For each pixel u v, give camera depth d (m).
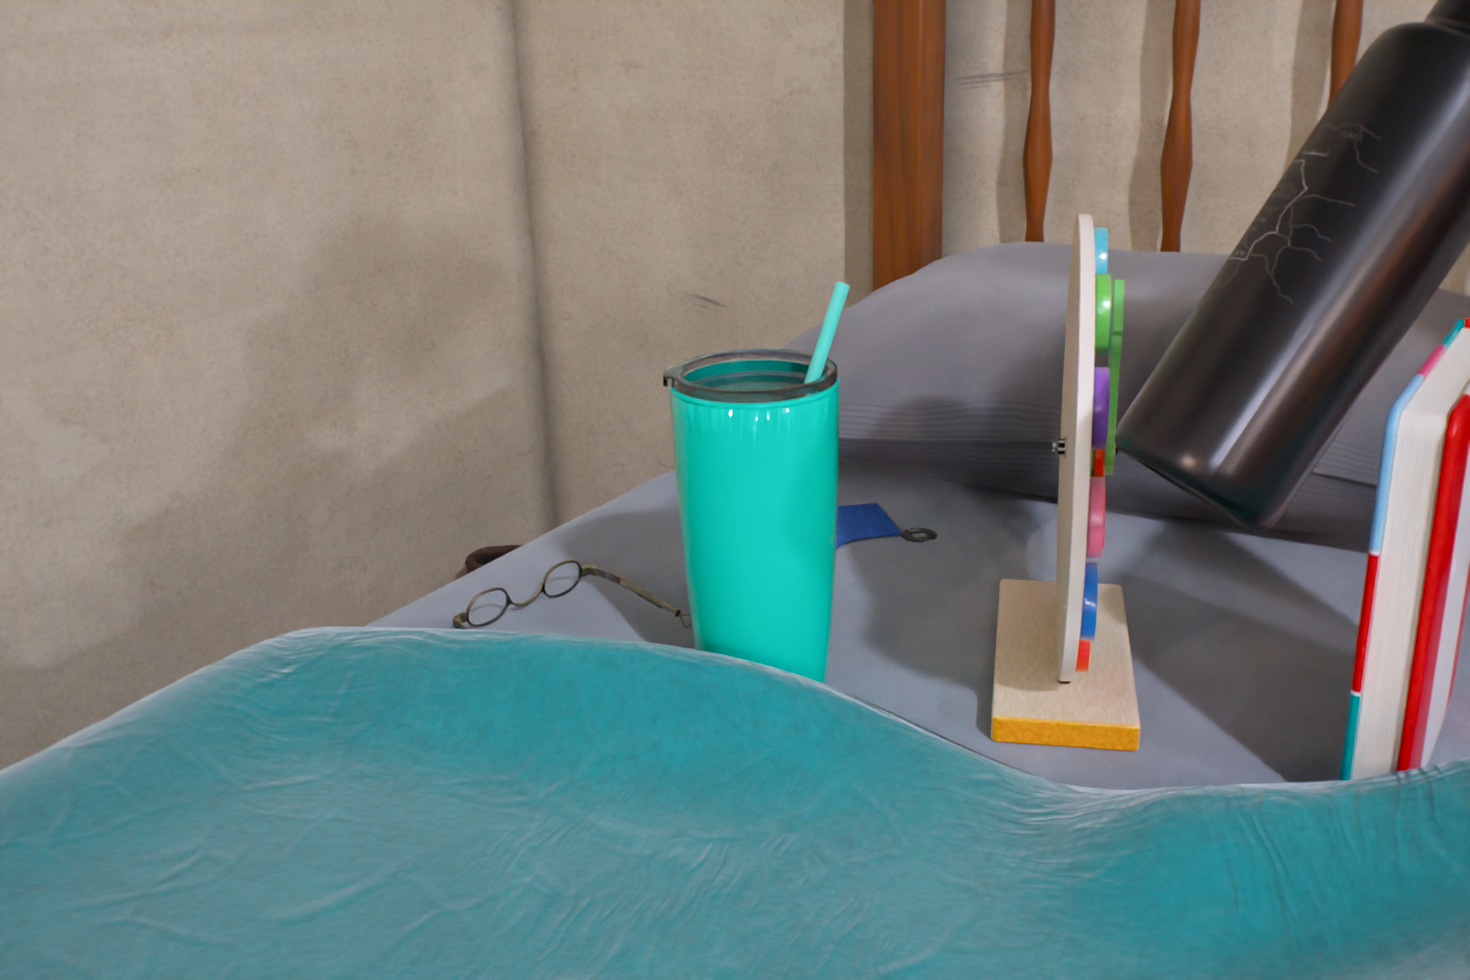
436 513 1.899
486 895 0.620
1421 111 0.527
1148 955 0.565
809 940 0.584
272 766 0.727
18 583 1.416
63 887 0.636
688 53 1.734
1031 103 1.459
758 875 0.627
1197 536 0.993
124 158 1.436
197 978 0.574
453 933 0.596
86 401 1.445
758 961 0.573
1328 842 0.571
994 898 0.608
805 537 0.743
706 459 0.727
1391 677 0.632
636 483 1.998
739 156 1.739
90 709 1.507
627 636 0.879
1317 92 1.361
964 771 0.698
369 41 1.674
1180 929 0.572
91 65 1.391
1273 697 0.779
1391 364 0.929
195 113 1.496
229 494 1.612
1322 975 0.536
